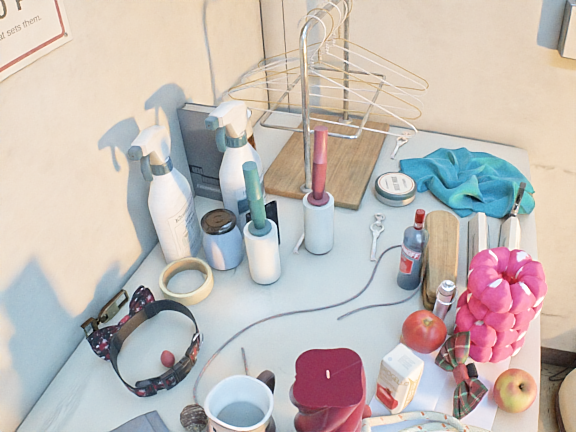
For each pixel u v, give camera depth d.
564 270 1.225
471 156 0.981
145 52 0.711
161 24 0.732
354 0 0.984
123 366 0.647
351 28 1.031
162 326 0.704
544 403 1.380
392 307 0.706
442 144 1.063
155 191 0.712
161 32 0.738
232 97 0.953
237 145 0.749
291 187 0.934
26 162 0.530
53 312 0.620
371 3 0.974
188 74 0.847
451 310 0.691
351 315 0.701
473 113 1.050
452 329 0.664
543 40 0.872
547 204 1.119
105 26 0.609
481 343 0.573
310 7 1.032
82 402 0.599
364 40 1.038
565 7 0.800
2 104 0.475
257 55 1.120
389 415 0.552
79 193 0.636
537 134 1.014
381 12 0.979
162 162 0.693
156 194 0.712
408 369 0.505
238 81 1.052
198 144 0.865
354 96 1.144
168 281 0.776
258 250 0.703
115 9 0.618
